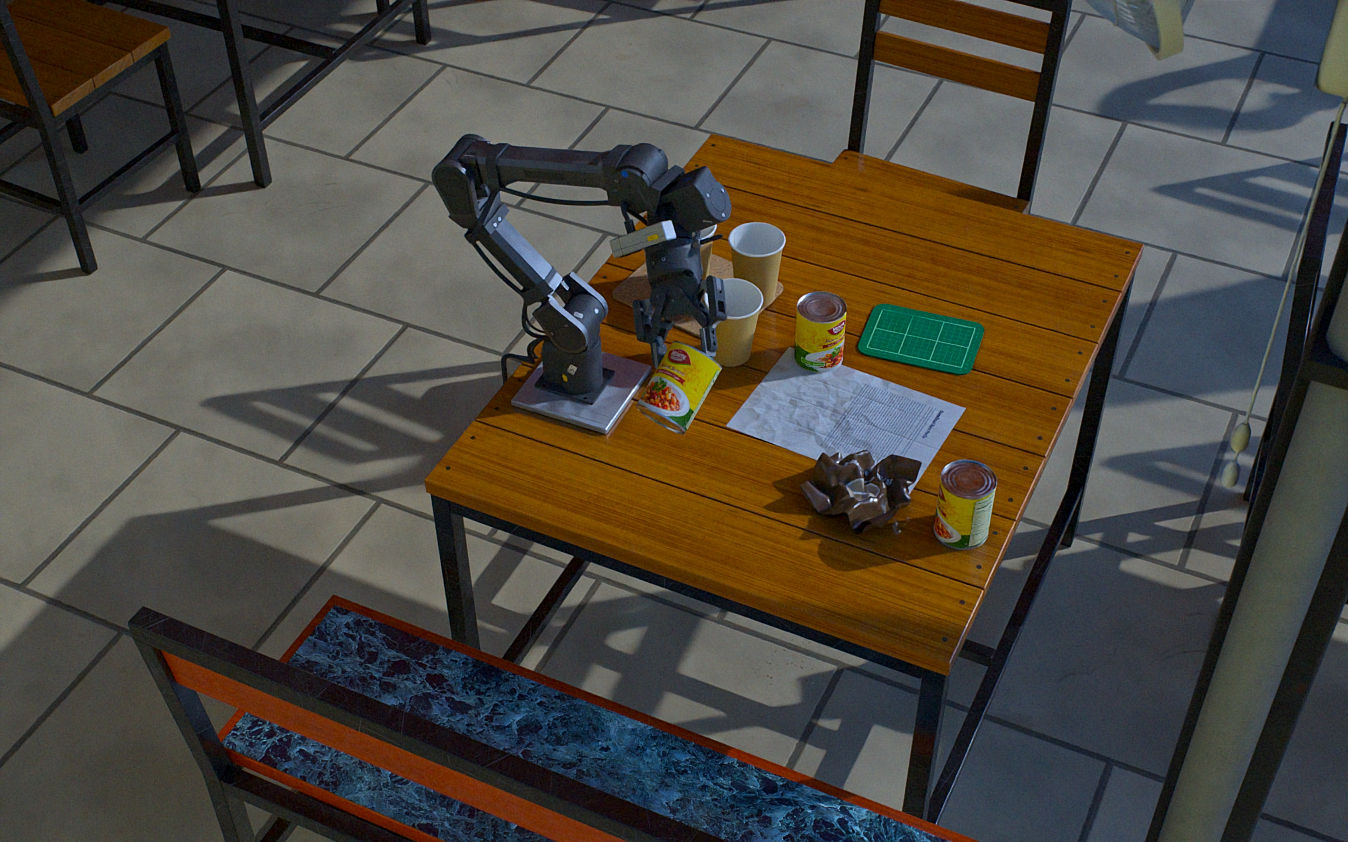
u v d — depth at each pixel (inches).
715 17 191.14
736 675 123.03
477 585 129.62
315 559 131.76
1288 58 183.49
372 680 100.56
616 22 190.58
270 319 153.12
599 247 160.36
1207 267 157.13
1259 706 68.63
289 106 167.62
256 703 86.88
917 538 93.93
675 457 98.81
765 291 107.41
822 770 116.94
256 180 167.64
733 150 121.67
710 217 89.38
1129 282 111.56
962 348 105.41
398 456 140.02
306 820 95.21
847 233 114.36
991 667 114.67
